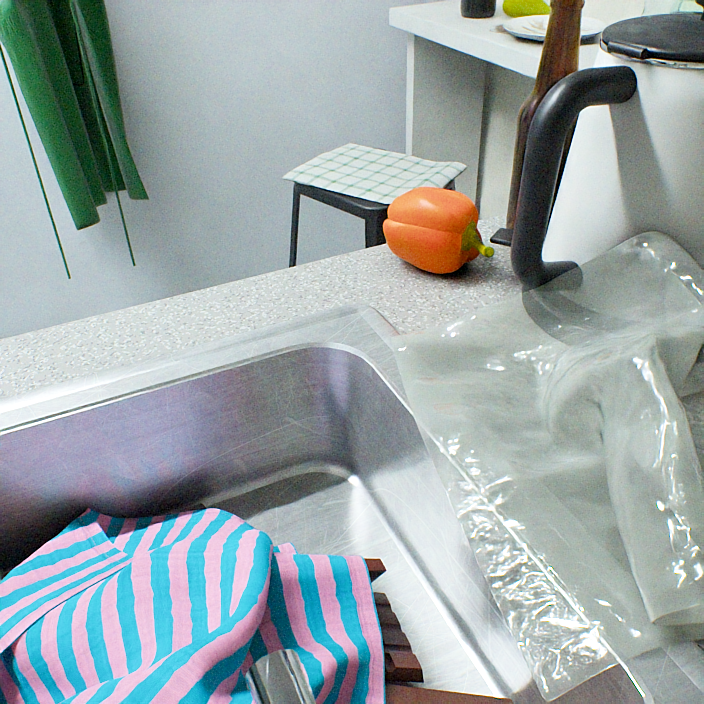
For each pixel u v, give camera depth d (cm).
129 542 52.3
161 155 169.6
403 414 50.9
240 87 169.1
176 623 40.1
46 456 51.5
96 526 53.0
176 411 54.5
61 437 51.4
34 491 52.4
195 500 58.9
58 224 167.8
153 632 39.7
